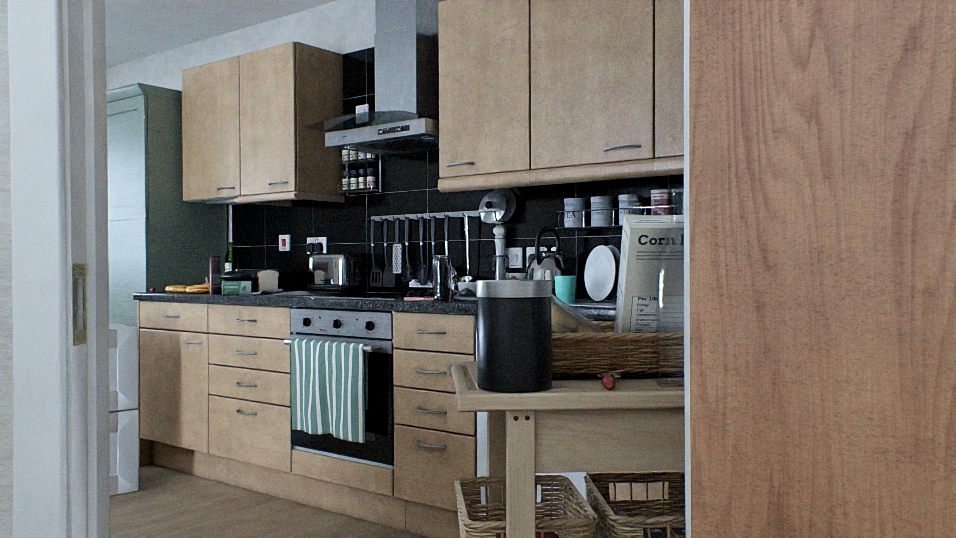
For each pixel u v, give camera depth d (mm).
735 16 922
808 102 853
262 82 3923
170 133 4339
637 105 2702
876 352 800
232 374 3656
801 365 862
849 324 821
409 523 3092
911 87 772
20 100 978
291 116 3794
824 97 840
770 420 891
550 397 1235
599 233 3149
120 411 3659
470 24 3134
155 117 4270
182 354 3898
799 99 861
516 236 3392
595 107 2800
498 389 1241
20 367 980
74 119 1006
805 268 857
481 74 3104
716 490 947
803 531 862
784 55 874
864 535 812
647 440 1267
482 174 3130
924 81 763
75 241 1006
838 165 828
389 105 3514
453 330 2859
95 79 1037
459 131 3173
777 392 884
